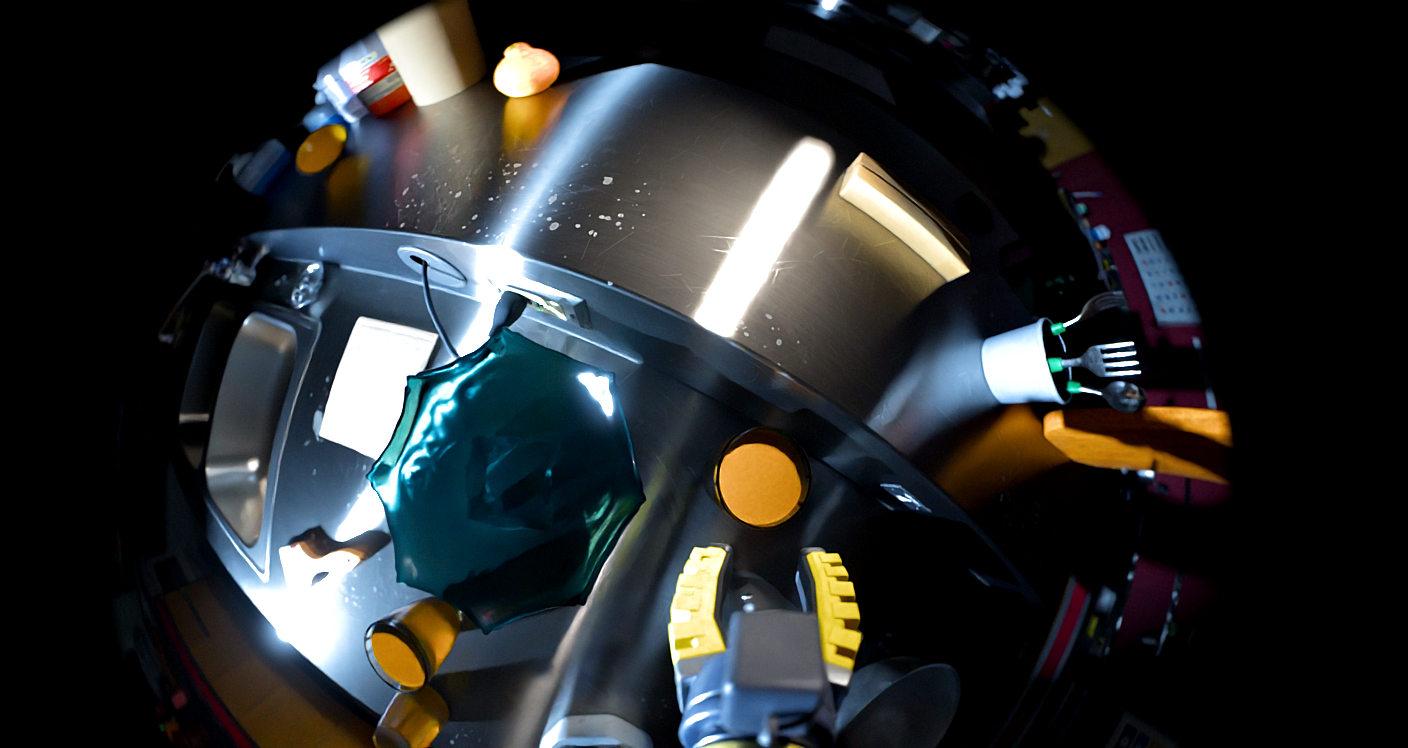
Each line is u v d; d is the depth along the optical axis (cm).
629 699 40.9
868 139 32.0
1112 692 51.1
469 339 32.8
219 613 75.6
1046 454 27.7
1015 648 99.9
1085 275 61.5
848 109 30.2
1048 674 76.0
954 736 108.4
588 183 18.8
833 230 21.3
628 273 20.6
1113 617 68.0
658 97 17.1
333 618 34.8
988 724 94.2
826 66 29.0
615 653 39.8
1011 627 107.0
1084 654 67.7
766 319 22.0
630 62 15.2
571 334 34.1
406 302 30.6
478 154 16.6
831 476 39.7
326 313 28.3
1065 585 83.7
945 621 45.9
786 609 27.9
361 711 125.2
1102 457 21.4
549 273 21.1
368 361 30.8
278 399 42.8
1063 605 81.6
